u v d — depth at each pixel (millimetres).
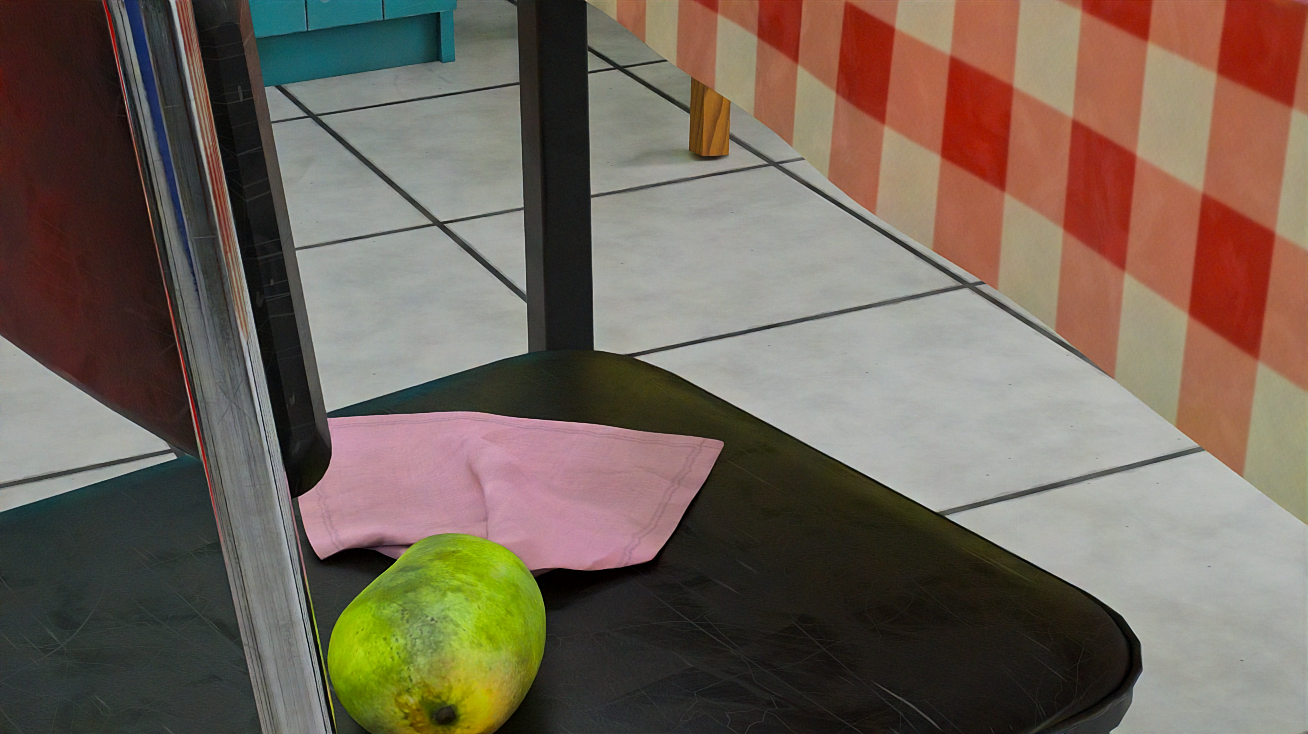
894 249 2583
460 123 2960
